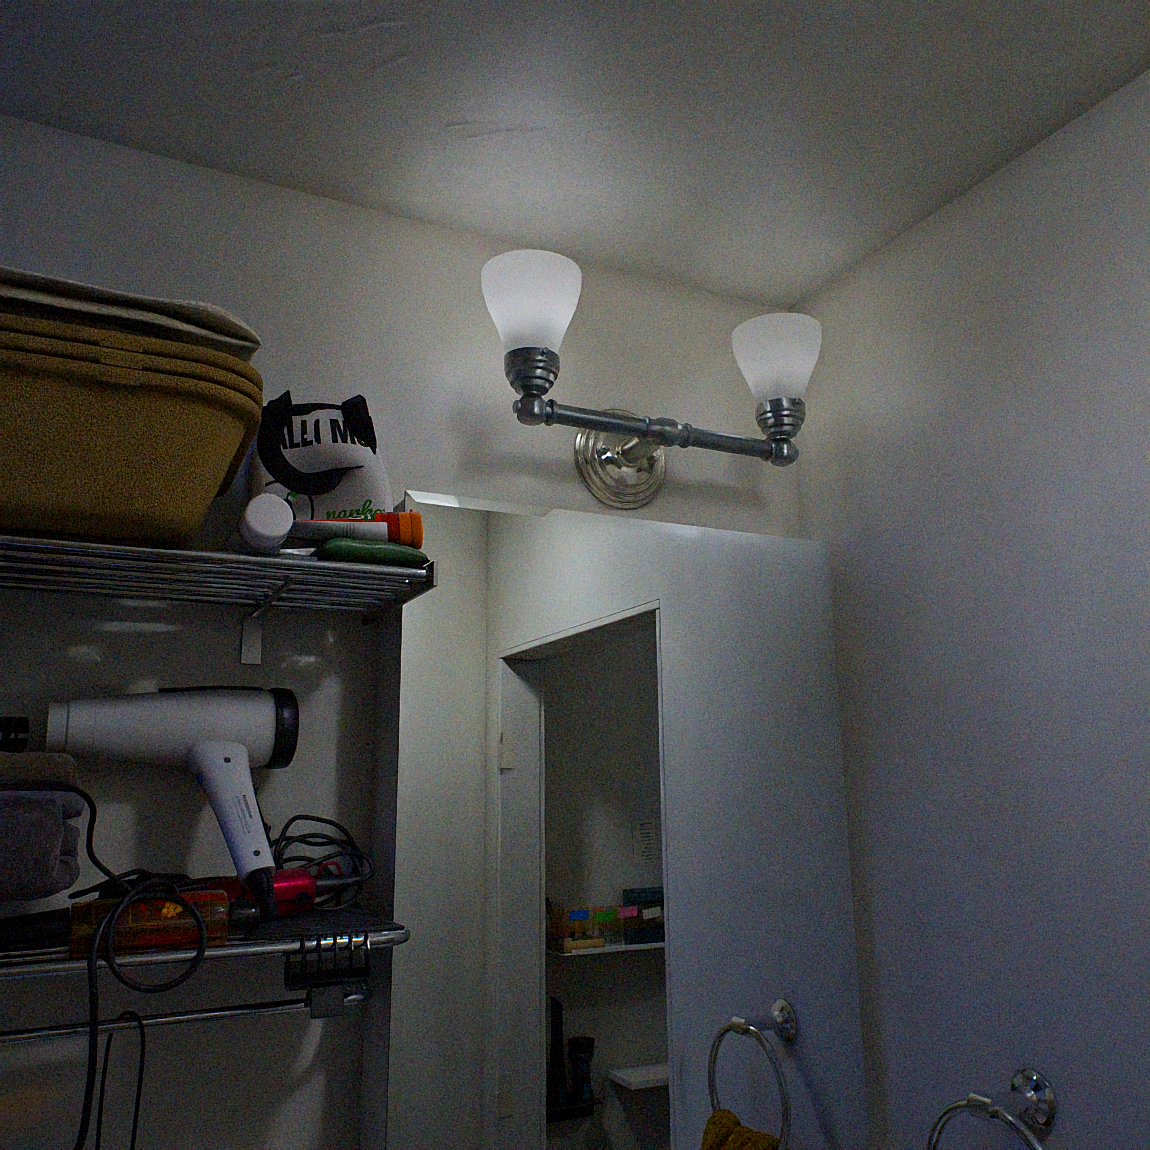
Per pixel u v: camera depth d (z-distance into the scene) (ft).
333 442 3.608
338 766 3.856
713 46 3.440
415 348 4.340
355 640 3.978
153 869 3.511
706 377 5.027
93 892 3.208
